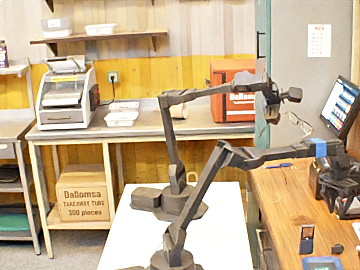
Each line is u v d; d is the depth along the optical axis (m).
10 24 2.990
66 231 3.355
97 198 2.918
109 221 2.974
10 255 3.043
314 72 2.143
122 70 3.119
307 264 1.331
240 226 1.622
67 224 2.949
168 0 2.942
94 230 3.362
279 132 2.242
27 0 2.974
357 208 1.562
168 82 3.130
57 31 2.818
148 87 3.157
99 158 3.300
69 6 2.989
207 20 2.997
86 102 2.746
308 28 2.076
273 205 1.711
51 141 2.734
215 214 1.714
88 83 2.814
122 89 3.167
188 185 1.769
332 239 1.459
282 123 2.227
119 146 3.216
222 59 3.065
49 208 3.383
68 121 2.719
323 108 2.161
